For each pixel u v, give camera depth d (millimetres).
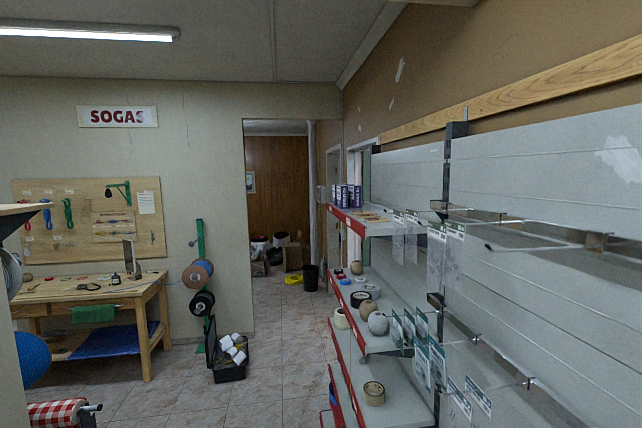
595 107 629
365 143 2307
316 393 2456
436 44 1239
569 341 614
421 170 1228
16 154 2725
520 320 740
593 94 632
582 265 582
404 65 1554
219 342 2903
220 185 3027
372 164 1873
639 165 483
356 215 1310
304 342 3192
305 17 1727
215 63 2427
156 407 2338
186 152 2936
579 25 655
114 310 2498
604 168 536
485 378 880
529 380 644
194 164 2963
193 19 1728
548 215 652
